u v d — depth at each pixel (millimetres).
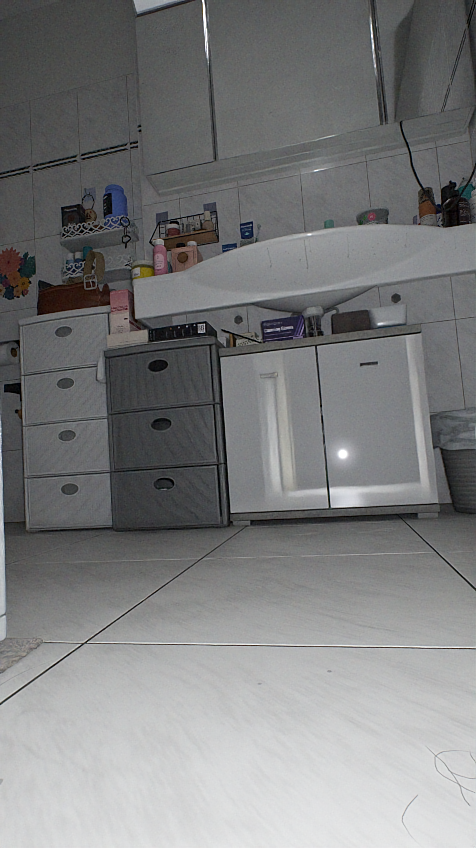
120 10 2209
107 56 2208
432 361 1709
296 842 231
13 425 2178
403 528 1191
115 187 2036
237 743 317
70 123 2219
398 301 1746
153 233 1918
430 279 1725
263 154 1778
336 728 326
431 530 1130
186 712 362
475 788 259
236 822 247
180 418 1493
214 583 760
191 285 1569
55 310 1767
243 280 1486
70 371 1696
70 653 502
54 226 2201
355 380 1416
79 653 498
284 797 262
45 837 245
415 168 1767
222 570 851
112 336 1572
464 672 395
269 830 240
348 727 326
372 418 1398
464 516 1330
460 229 1389
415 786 264
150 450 1507
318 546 1023
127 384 1544
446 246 1398
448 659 422
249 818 249
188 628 553
